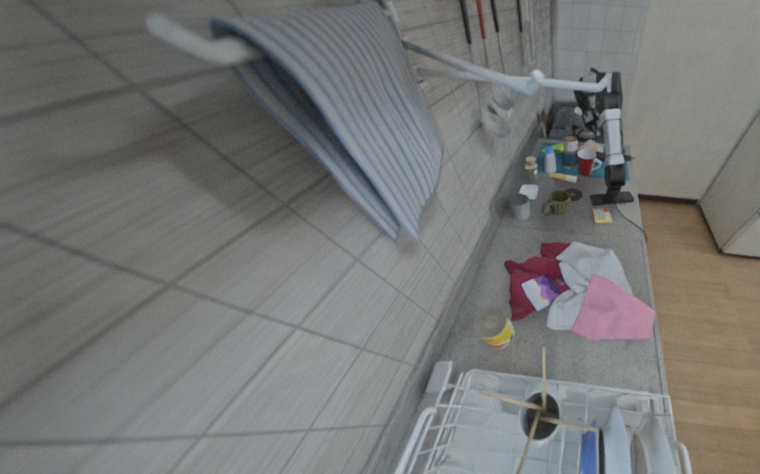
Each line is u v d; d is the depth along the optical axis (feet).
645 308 1.978
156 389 0.540
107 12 0.434
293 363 0.828
